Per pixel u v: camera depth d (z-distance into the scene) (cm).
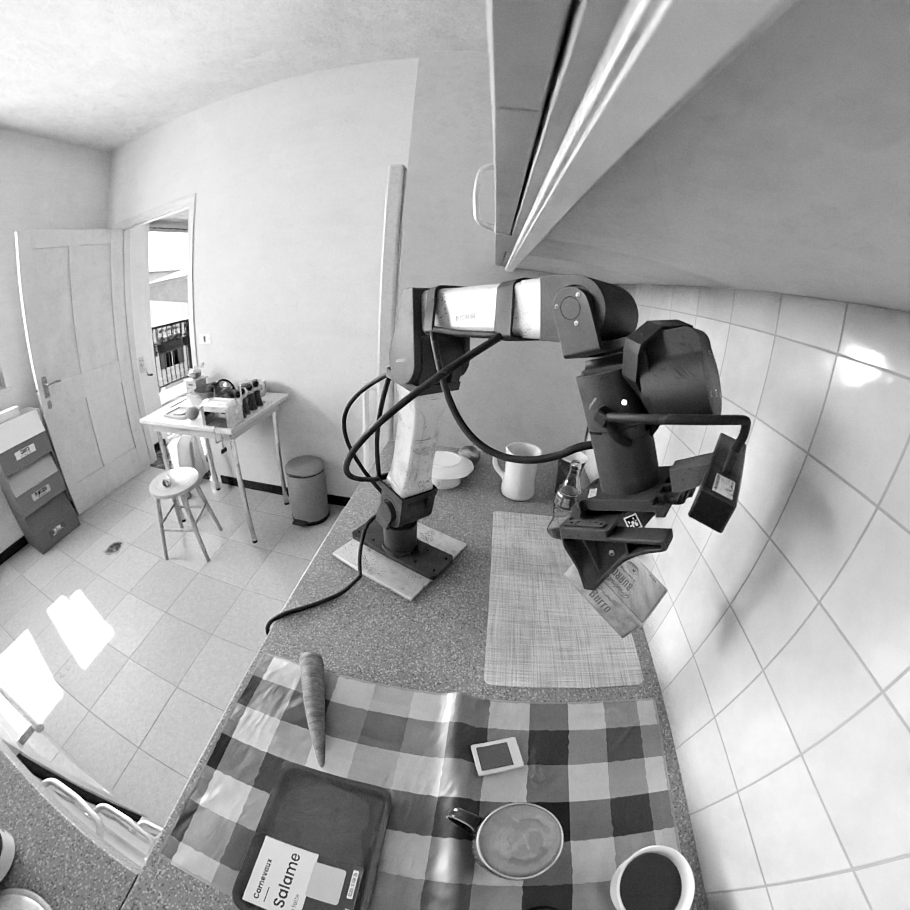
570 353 27.6
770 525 28.0
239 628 138.9
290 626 50.5
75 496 175.4
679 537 47.9
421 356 44.7
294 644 47.5
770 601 25.4
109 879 10.5
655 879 15.2
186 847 16.8
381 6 75.3
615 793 27.7
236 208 163.7
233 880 15.5
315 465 208.5
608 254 39.1
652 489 27.6
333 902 15.6
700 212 14.3
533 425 109.4
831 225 8.1
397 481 58.1
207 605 146.2
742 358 35.0
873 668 11.3
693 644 37.1
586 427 107.3
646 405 24.8
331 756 32.4
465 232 88.3
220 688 108.5
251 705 36.4
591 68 5.4
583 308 25.5
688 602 41.4
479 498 89.7
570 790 29.1
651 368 23.8
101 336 183.2
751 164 7.2
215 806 22.3
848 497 17.8
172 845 16.4
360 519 78.6
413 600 59.0
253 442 229.8
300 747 32.6
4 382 117.4
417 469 55.8
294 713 37.0
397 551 66.0
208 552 180.2
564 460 87.0
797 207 8.4
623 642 50.4
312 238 170.4
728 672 28.3
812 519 21.9
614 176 13.3
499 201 22.9
